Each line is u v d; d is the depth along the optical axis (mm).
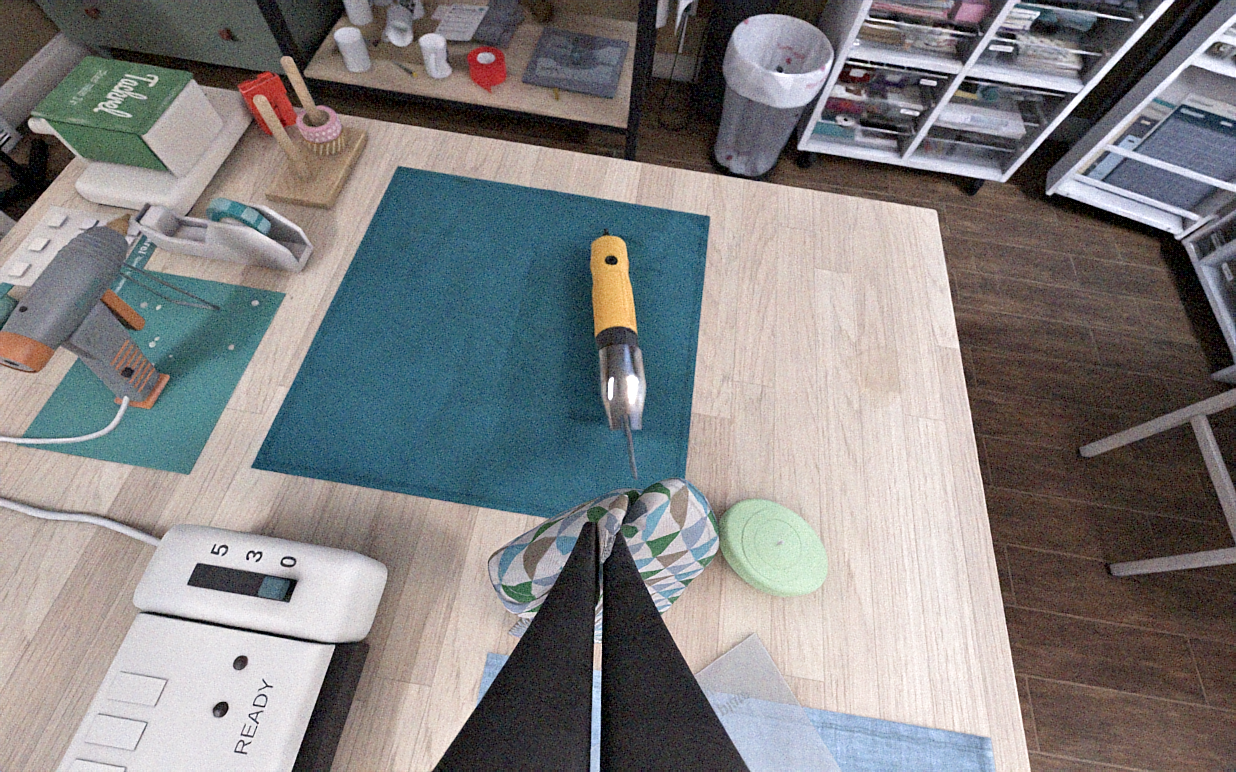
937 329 560
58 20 1819
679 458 477
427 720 378
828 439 496
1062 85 1550
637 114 1639
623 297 499
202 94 551
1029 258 1824
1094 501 1440
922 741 390
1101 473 1478
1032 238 1867
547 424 484
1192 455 1521
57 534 418
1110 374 1629
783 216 619
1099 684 1237
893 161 1854
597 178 628
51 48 1873
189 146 546
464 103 1708
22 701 369
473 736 86
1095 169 1812
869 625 425
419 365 503
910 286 584
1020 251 1836
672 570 190
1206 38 1396
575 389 502
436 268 554
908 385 527
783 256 592
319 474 451
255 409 474
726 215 614
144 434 456
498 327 527
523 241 578
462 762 83
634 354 464
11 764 353
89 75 522
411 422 477
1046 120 1662
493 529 440
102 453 447
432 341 515
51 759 356
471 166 624
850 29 1505
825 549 450
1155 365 1655
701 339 536
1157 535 1408
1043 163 2050
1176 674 1257
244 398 478
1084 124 2049
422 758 368
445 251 565
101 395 469
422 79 1714
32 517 423
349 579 350
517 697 92
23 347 362
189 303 514
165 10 1726
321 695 348
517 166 629
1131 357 1663
